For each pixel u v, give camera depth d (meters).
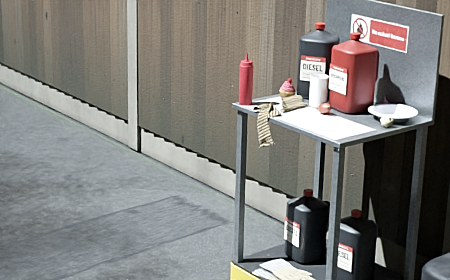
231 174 4.968
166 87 5.278
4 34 6.802
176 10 5.069
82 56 5.970
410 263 3.762
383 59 3.722
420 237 3.965
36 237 4.458
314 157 4.399
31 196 4.939
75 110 6.198
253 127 4.729
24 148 5.654
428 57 3.542
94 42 5.812
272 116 3.571
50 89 6.427
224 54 4.806
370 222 3.727
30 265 4.177
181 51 5.106
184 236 4.505
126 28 5.500
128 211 4.780
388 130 3.450
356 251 3.672
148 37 5.337
